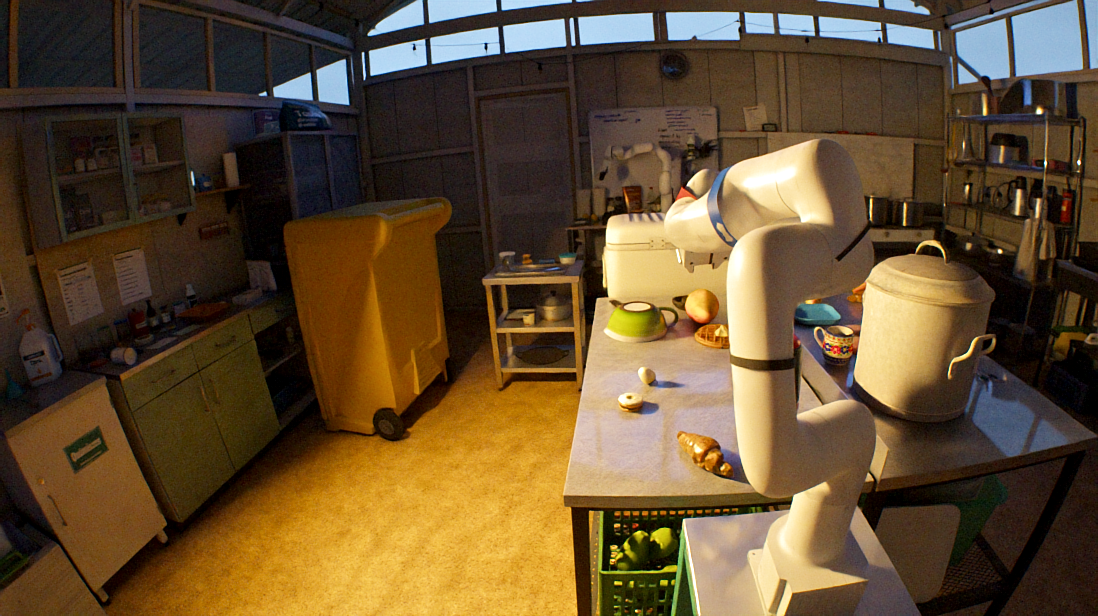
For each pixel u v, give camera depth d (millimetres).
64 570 1043
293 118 2957
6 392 1193
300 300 2482
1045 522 717
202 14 2316
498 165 4507
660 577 964
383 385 2547
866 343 989
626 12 3828
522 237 4685
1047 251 2161
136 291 2035
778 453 399
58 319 1543
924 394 851
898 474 729
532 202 4566
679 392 1163
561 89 4133
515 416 2831
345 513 2008
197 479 1867
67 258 1597
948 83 3441
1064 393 1958
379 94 4432
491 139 4440
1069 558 1031
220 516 1917
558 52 4034
